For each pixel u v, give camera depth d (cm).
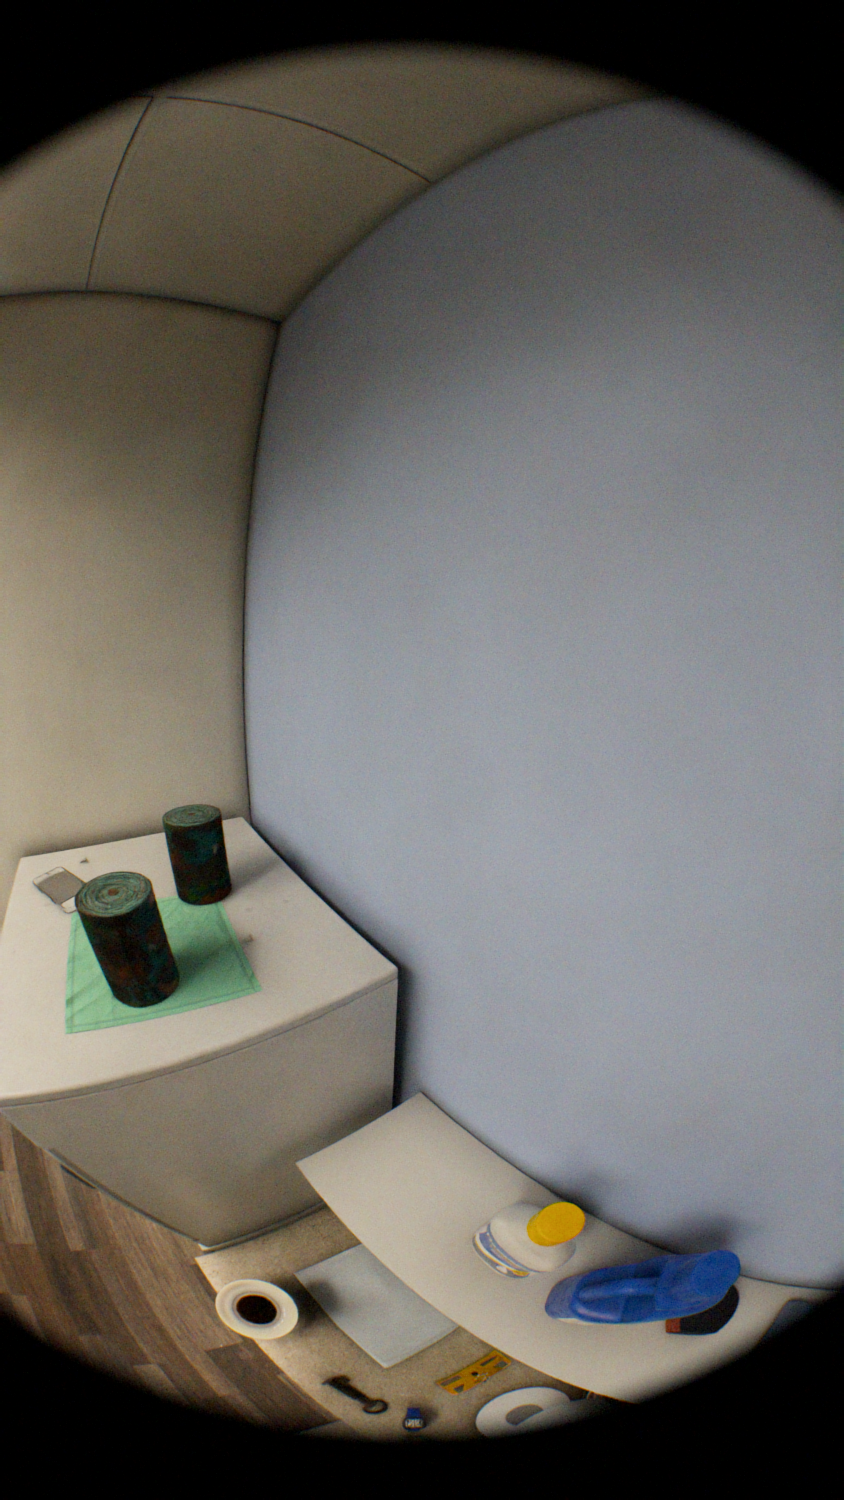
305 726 66.1
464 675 38.7
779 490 15.0
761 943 19.0
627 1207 22.6
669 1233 16.3
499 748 36.6
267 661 76.4
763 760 19.4
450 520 37.2
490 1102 41.7
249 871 69.0
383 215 31.4
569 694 30.5
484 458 32.6
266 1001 40.3
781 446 13.7
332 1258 36.2
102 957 32.5
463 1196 33.5
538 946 34.9
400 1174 37.8
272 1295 19.5
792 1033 15.4
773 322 9.0
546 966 34.3
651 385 19.1
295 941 52.0
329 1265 33.8
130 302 40.4
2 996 27.1
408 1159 40.7
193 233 27.2
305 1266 33.4
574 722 30.4
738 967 20.1
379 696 49.5
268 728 79.5
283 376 64.6
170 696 78.2
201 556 75.6
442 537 38.3
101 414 50.5
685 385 17.1
